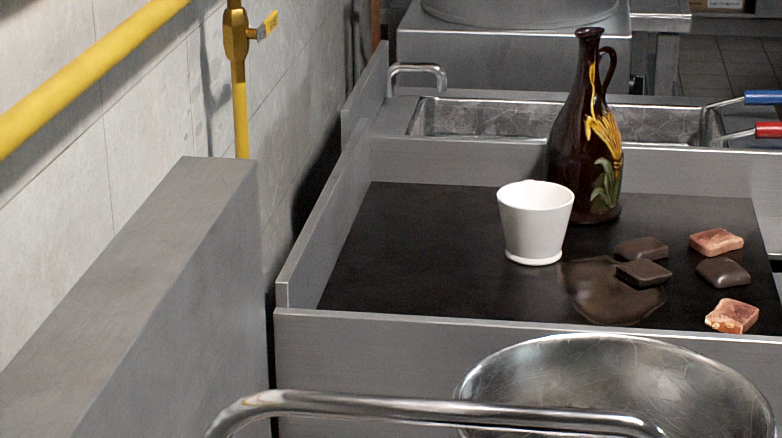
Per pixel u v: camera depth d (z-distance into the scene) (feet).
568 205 5.553
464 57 8.415
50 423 2.891
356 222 6.097
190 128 5.461
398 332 4.709
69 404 2.964
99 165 4.434
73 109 4.181
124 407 3.194
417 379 4.771
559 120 5.979
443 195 6.396
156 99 5.002
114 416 3.125
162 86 5.066
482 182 6.504
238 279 4.238
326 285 5.486
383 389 4.807
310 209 8.052
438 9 8.617
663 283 5.475
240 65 5.432
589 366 4.245
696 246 5.763
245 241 4.306
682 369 4.136
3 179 3.692
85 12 4.243
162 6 4.338
